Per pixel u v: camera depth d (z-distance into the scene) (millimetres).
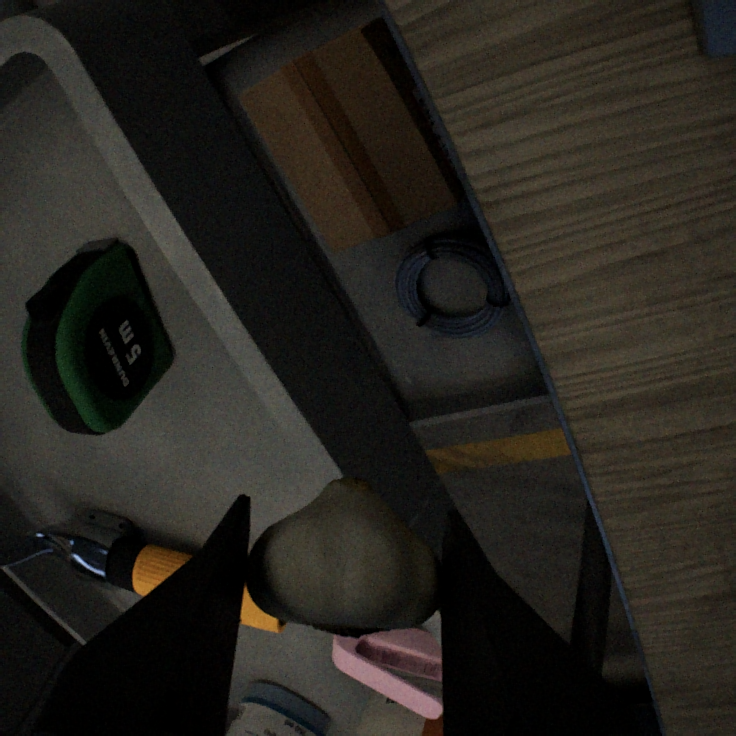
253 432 364
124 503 463
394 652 431
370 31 728
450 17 190
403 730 453
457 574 145
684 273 217
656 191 203
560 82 193
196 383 355
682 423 255
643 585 323
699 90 178
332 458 273
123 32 213
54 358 272
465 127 212
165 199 219
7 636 2333
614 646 1727
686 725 411
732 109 178
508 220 228
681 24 168
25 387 416
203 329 328
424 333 1089
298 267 282
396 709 472
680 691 382
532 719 95
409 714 464
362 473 290
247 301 247
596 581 651
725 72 172
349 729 622
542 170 213
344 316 306
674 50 174
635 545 307
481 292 1009
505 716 102
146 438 402
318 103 775
